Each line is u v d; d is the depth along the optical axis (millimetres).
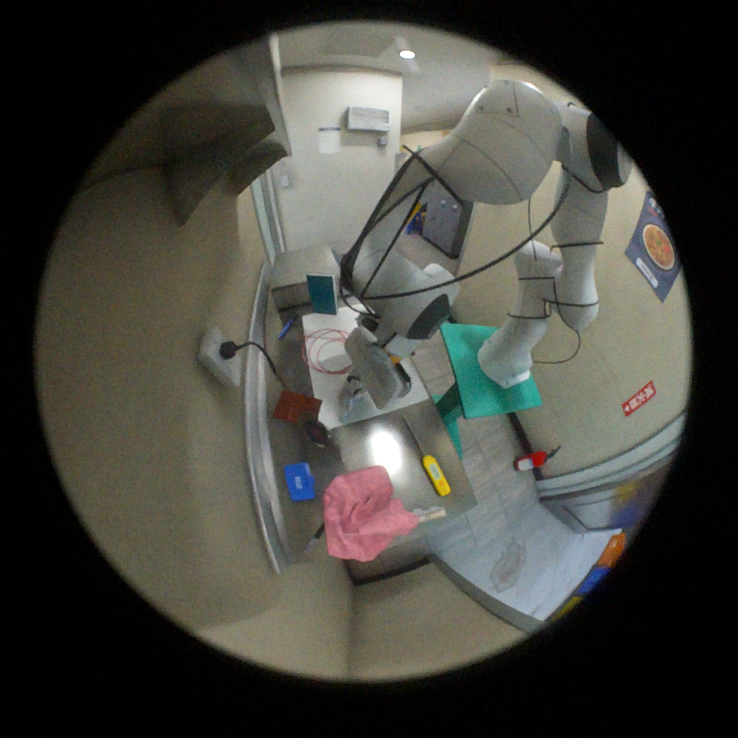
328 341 608
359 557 247
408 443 423
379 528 243
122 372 93
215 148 121
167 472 119
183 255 227
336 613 199
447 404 786
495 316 1211
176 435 165
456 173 115
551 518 583
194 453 189
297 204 1490
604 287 347
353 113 798
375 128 933
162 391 162
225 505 198
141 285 128
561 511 518
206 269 321
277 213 1472
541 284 274
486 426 1177
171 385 184
